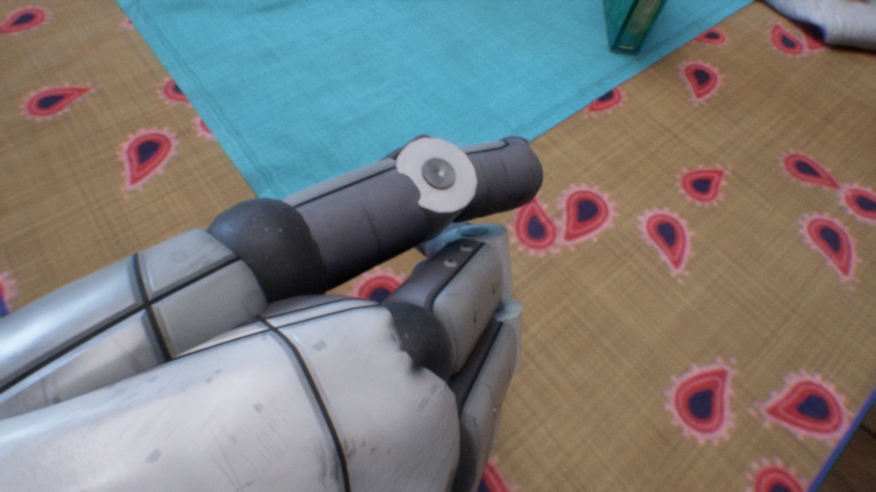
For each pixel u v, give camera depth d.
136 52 0.294
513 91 0.299
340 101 0.284
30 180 0.241
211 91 0.280
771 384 0.214
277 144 0.263
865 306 0.239
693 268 0.243
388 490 0.057
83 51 0.291
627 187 0.267
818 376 0.218
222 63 0.293
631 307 0.229
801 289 0.241
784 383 0.215
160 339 0.054
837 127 0.305
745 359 0.219
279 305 0.066
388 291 0.224
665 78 0.318
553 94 0.301
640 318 0.226
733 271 0.244
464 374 0.087
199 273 0.060
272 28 0.314
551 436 0.196
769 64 0.334
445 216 0.086
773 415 0.207
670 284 0.237
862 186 0.280
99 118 0.265
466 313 0.077
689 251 0.248
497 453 0.191
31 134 0.256
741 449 0.199
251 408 0.050
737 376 0.215
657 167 0.276
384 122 0.278
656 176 0.273
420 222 0.084
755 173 0.280
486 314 0.088
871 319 0.235
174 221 0.235
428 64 0.306
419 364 0.064
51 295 0.057
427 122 0.280
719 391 0.211
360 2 0.335
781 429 0.204
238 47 0.302
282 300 0.068
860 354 0.225
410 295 0.074
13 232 0.225
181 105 0.274
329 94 0.286
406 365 0.061
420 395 0.060
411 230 0.083
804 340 0.227
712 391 0.211
